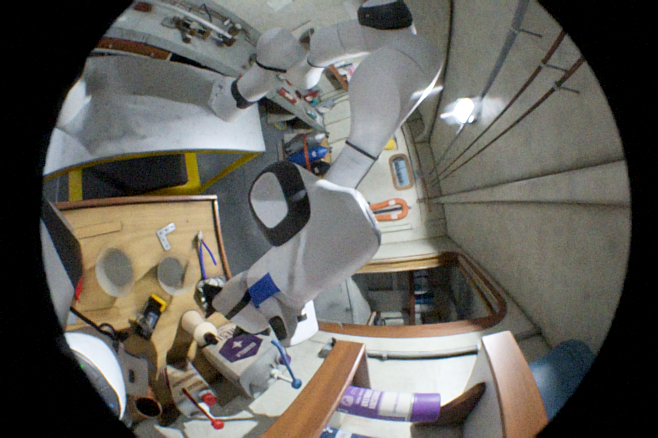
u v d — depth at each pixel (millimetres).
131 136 199
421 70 158
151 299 244
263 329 235
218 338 354
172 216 353
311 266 164
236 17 646
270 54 309
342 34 250
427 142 1796
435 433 113
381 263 1538
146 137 245
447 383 241
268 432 89
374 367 384
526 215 347
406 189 1960
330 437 116
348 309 1706
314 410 136
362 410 175
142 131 229
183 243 376
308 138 2022
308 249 165
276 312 173
